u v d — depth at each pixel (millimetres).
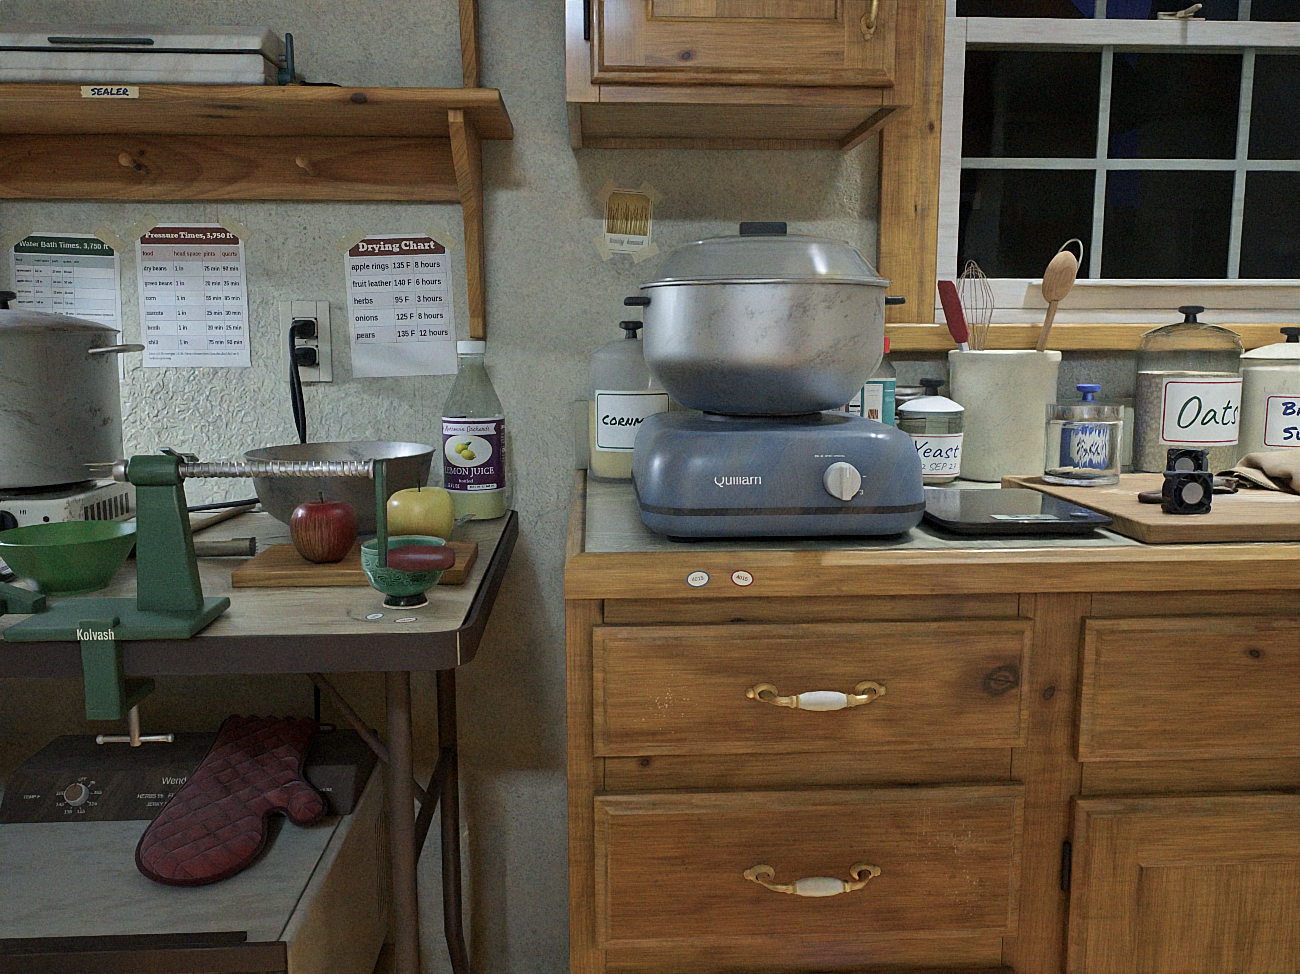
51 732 1598
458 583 1088
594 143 1516
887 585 977
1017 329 1546
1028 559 983
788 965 1050
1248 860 1040
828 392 1076
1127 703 1009
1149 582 990
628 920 1012
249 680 1603
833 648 986
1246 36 1625
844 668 989
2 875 1163
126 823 1286
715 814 1002
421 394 1558
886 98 1233
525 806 1654
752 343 1032
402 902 1096
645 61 1193
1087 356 1603
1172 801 1033
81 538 1125
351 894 1283
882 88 1232
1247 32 1624
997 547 996
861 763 1024
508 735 1637
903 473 1003
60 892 1128
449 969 1685
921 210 1549
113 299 1515
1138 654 1003
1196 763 1043
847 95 1230
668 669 980
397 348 1546
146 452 1548
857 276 1568
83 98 1256
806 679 989
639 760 1012
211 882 1148
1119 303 1672
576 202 1532
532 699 1631
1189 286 1674
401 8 1482
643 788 1016
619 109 1324
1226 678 1011
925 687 996
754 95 1224
